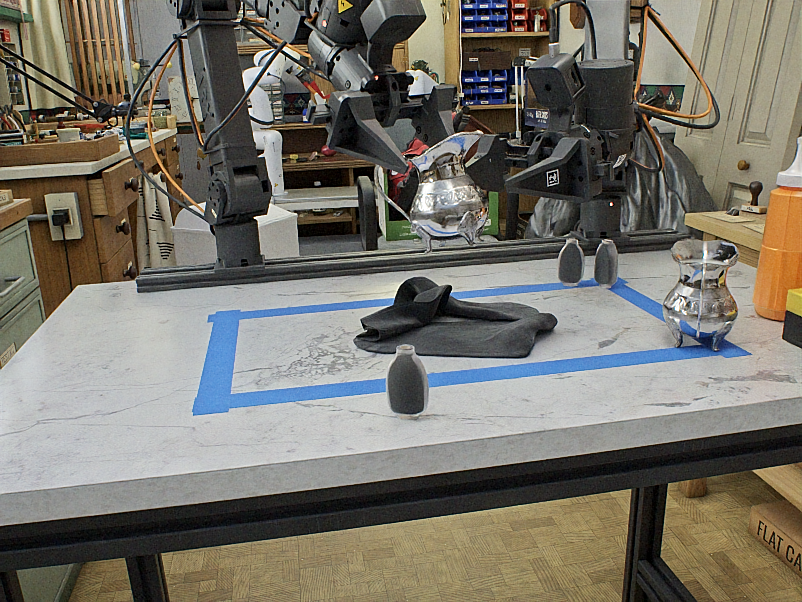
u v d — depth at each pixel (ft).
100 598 5.127
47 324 2.811
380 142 2.094
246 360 2.368
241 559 5.528
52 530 1.701
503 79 13.307
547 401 1.988
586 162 2.141
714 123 2.806
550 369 2.201
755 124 7.019
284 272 3.302
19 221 4.606
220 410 2.006
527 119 12.035
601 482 1.947
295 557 5.533
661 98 7.554
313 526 1.826
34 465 1.739
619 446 1.883
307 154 13.622
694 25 8.850
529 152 2.334
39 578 4.391
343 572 5.343
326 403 2.030
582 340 2.430
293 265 3.303
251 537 1.803
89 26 10.789
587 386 2.073
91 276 6.033
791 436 2.068
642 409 1.917
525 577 5.209
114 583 5.285
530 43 14.059
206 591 5.179
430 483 1.850
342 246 11.434
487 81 13.267
